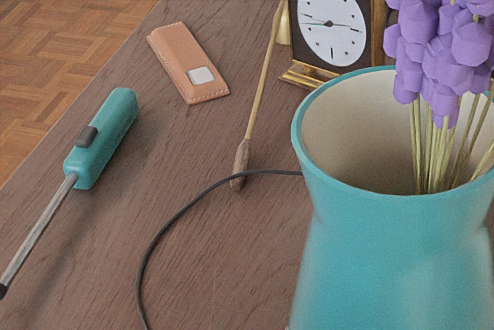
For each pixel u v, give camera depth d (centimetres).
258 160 68.7
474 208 33.0
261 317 56.7
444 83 27.3
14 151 207.9
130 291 59.4
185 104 75.1
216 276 59.8
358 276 35.7
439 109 28.3
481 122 33.9
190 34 82.1
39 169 70.1
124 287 59.7
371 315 36.3
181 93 76.0
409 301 35.6
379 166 40.4
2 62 238.7
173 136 71.9
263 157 68.9
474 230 34.7
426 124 34.1
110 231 64.0
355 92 38.1
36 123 215.7
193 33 83.8
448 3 27.4
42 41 245.2
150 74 79.1
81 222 65.0
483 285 37.1
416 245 33.7
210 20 85.3
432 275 35.1
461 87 27.7
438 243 33.8
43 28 250.7
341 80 37.6
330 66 73.2
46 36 247.1
